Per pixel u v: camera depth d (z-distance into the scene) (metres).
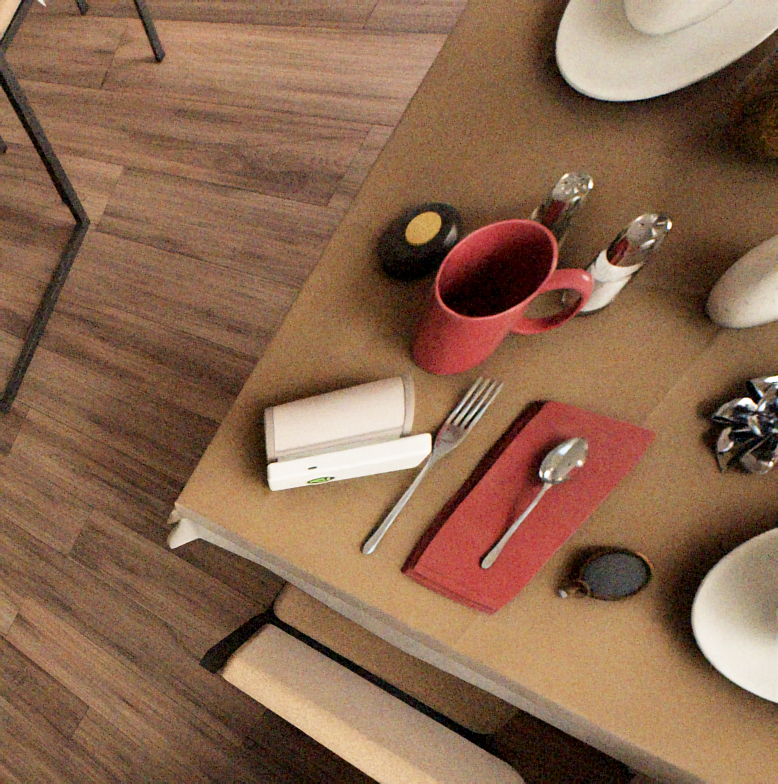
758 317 0.354
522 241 0.381
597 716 0.423
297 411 0.474
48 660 1.573
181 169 1.325
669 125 0.394
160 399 1.370
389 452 0.443
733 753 0.386
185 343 1.332
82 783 1.523
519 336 0.442
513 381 0.445
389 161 0.486
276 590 1.235
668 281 0.397
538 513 0.430
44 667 1.581
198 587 1.331
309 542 0.529
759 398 0.373
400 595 0.491
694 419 0.392
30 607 1.602
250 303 1.248
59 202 1.511
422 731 0.523
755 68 0.341
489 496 0.446
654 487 0.403
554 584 0.435
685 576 0.396
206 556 1.318
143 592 1.409
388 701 0.574
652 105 0.399
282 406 0.487
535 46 0.432
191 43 1.304
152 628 1.398
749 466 0.372
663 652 0.403
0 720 1.674
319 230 1.168
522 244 0.384
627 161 0.406
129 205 1.400
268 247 1.224
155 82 1.354
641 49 0.394
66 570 1.532
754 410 0.372
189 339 1.326
